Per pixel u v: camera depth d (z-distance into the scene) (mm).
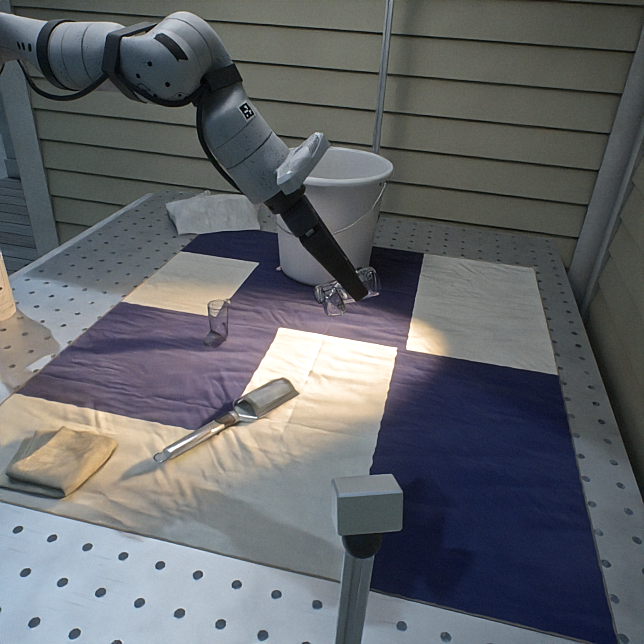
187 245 1531
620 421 1397
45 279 1320
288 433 907
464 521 773
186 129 1942
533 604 672
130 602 649
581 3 1504
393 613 654
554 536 759
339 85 1748
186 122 1920
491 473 854
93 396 961
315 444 888
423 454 881
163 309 1225
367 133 1796
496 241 1677
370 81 1723
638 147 1573
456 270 1482
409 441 905
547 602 675
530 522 777
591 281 1815
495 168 1759
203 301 1267
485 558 723
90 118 2008
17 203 3867
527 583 696
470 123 1714
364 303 1298
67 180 2154
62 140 2067
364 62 1695
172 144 1975
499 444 910
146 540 721
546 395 1031
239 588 671
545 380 1071
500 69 1619
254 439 891
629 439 1324
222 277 1375
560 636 639
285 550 718
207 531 737
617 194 1694
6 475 775
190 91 579
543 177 1737
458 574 701
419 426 938
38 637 609
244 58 1771
